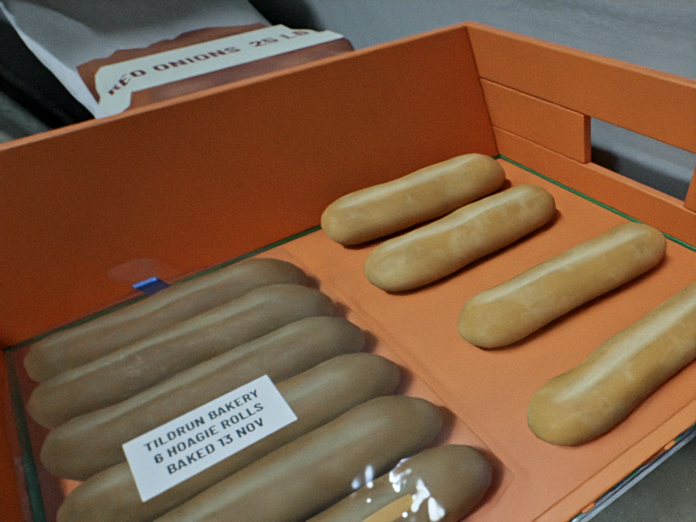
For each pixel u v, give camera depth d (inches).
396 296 13.04
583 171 14.59
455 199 14.96
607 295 12.55
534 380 10.79
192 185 12.02
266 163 12.75
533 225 13.90
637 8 10.46
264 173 12.93
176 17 21.40
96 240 11.65
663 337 9.31
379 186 13.86
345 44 17.04
